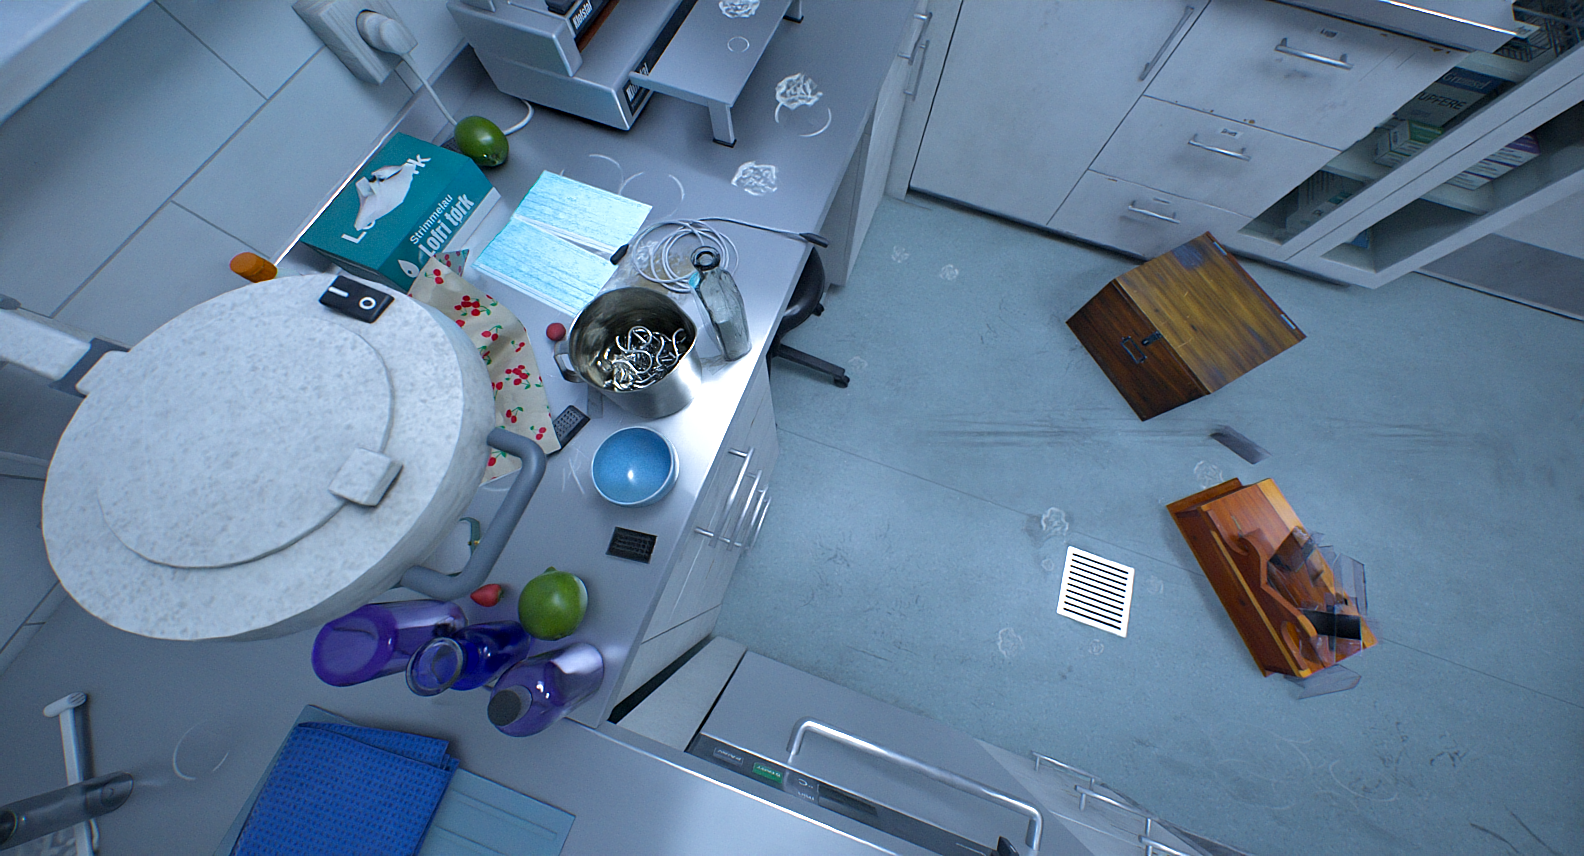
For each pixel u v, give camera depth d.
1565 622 1.446
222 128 0.521
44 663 0.494
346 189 0.609
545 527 0.556
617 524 0.560
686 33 0.712
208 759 0.474
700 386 0.619
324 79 0.589
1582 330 1.785
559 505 0.565
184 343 0.267
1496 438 1.630
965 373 1.626
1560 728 1.353
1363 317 1.764
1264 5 1.020
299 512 0.236
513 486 0.262
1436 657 1.400
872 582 1.402
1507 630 1.432
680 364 0.513
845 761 0.704
